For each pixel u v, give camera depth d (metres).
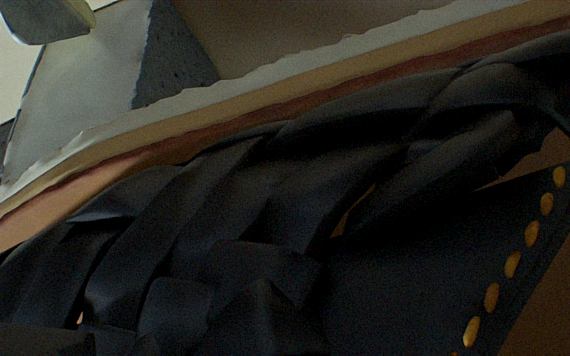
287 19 0.417
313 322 0.093
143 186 0.118
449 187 0.090
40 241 0.123
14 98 0.460
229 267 0.098
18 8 0.361
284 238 0.099
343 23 0.415
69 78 0.401
